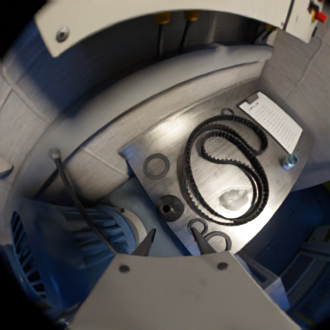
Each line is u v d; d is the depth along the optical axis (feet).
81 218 0.635
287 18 0.218
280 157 1.282
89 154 0.893
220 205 1.111
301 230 3.136
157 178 1.190
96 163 1.044
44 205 0.376
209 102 1.420
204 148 1.248
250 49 0.806
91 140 0.820
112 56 0.463
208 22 0.543
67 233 0.388
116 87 0.526
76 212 0.663
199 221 1.042
